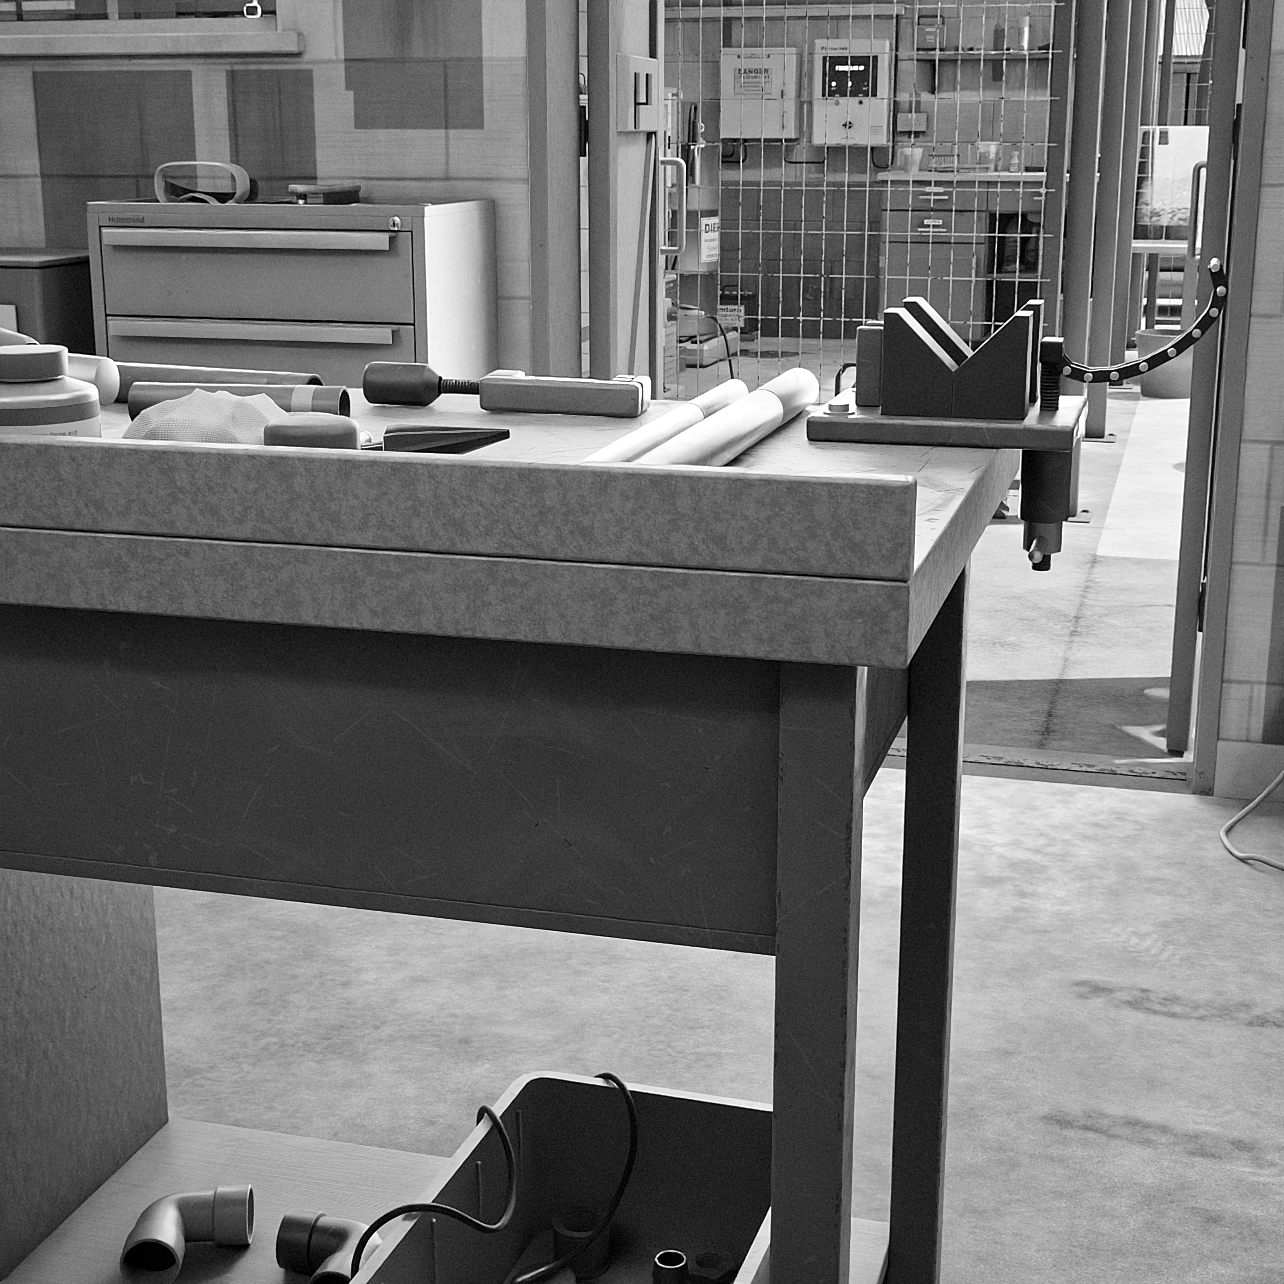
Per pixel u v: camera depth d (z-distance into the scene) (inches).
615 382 58.92
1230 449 124.75
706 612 39.18
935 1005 61.93
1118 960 105.03
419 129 134.46
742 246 407.87
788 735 40.56
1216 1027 97.24
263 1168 69.38
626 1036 96.31
